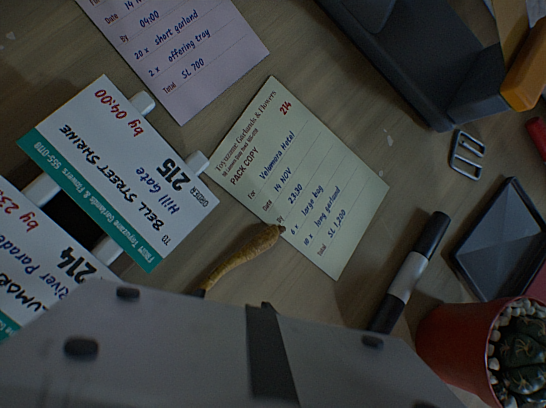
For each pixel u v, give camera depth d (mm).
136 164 279
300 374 104
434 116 421
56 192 262
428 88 413
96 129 271
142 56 329
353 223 391
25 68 298
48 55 305
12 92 294
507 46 365
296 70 383
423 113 426
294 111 377
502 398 337
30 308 249
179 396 83
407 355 134
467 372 352
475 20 479
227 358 104
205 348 107
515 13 365
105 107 274
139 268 317
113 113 276
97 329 104
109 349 96
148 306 127
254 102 362
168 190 286
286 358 110
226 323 127
